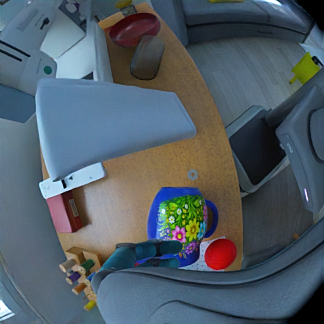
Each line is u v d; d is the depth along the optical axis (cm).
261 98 75.1
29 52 11.2
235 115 84.1
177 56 27.0
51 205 32.3
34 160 52.4
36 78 12.9
